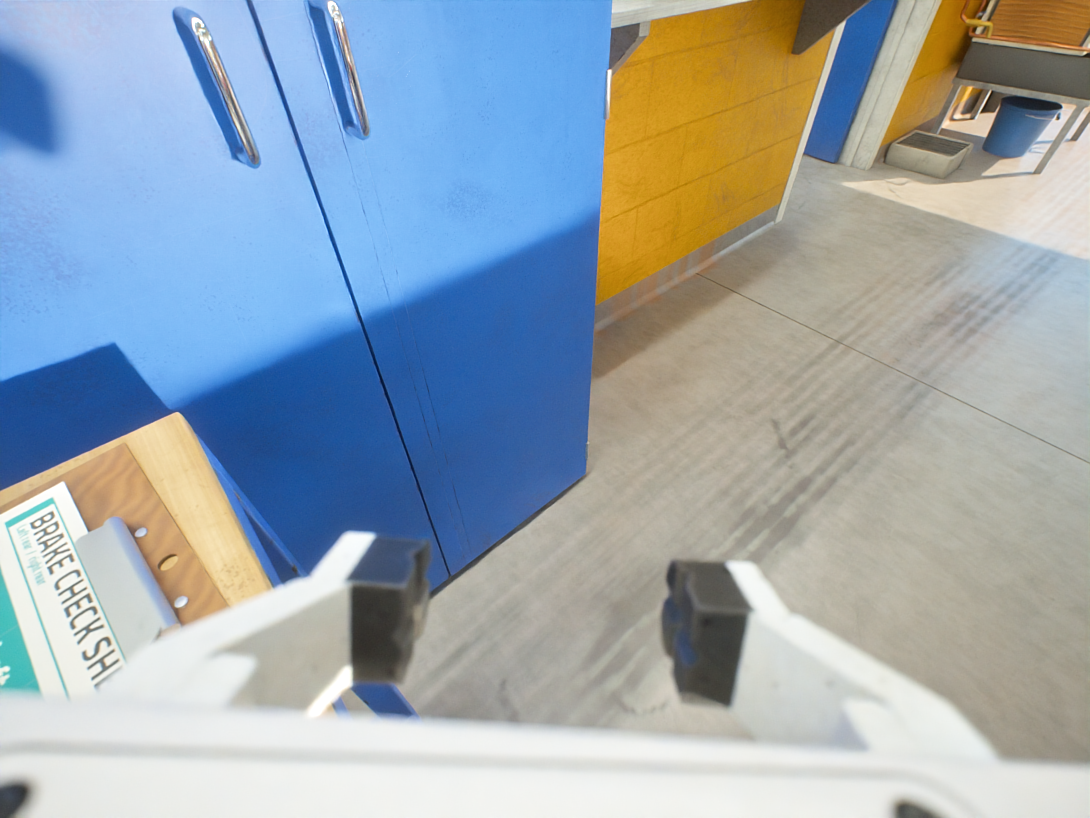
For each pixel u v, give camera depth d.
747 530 1.232
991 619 1.076
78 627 0.252
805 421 1.482
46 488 0.314
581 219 0.797
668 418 1.497
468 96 0.565
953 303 1.890
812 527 1.236
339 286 0.582
